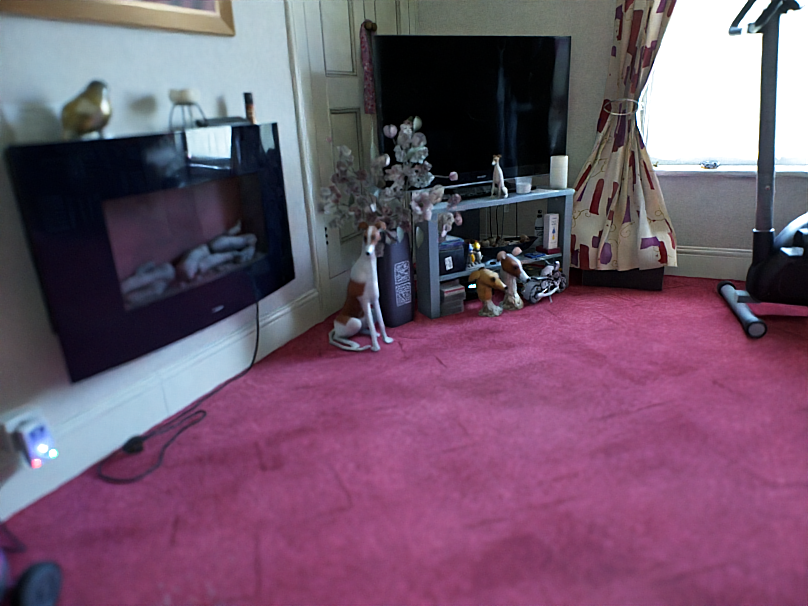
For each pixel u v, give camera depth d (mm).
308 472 1502
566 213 2695
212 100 1848
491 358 2105
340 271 2651
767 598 1071
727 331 2239
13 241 1341
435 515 1325
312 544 1256
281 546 1254
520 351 2151
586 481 1416
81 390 1539
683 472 1432
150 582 1175
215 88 1854
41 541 1303
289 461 1553
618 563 1166
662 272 2674
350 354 2195
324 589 1138
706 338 2186
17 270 1356
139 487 1475
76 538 1307
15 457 1378
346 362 2129
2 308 1334
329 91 2419
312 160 2359
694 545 1203
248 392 1940
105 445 1601
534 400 1802
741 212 2715
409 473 1479
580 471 1455
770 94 2082
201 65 1792
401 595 1115
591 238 2748
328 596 1121
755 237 2267
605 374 1946
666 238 2651
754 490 1357
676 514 1292
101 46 1486
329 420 1744
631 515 1296
